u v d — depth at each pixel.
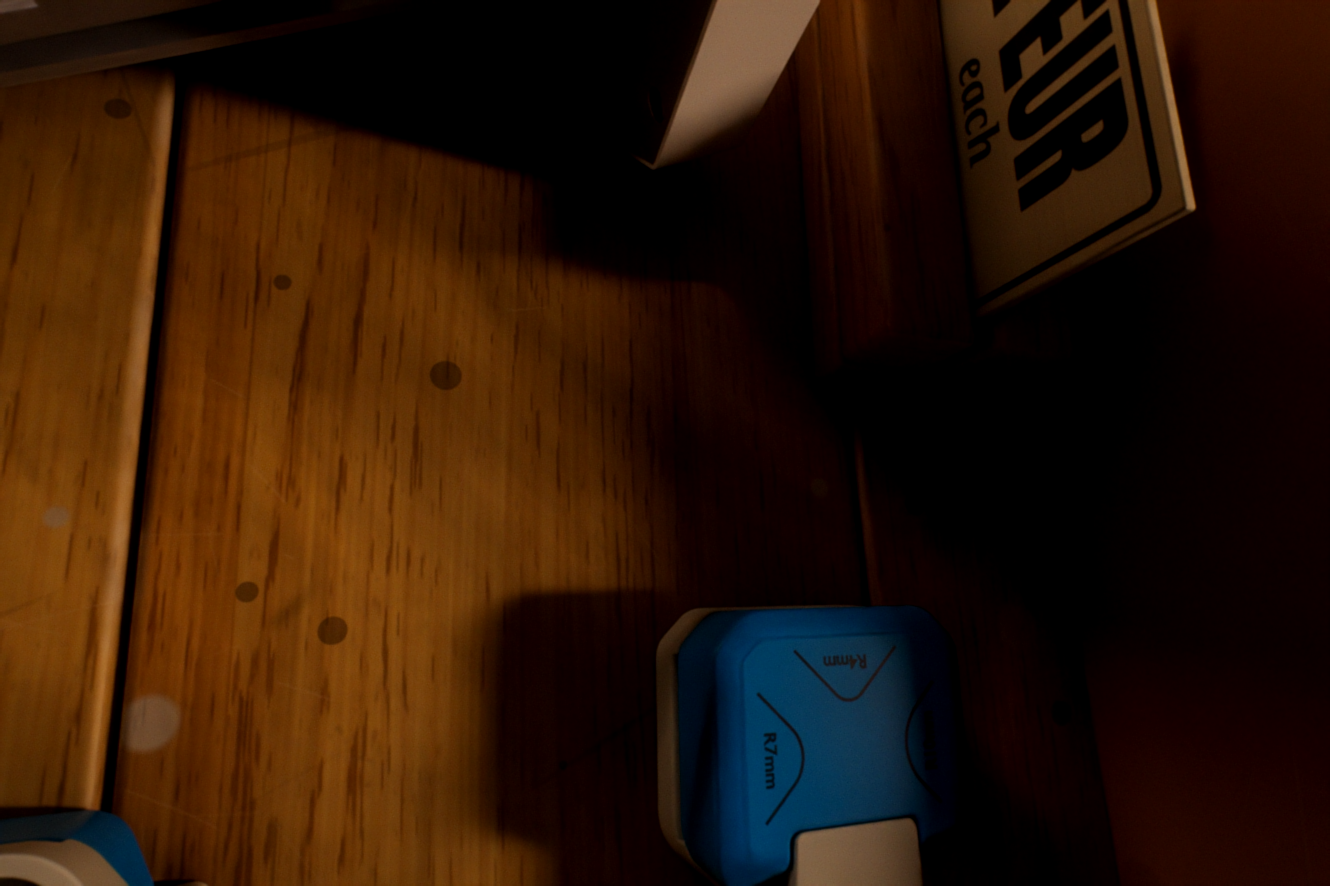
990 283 0.177
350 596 0.152
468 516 0.164
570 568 0.168
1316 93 0.156
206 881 0.134
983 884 0.184
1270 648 0.163
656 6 0.145
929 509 0.204
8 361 0.142
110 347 0.148
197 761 0.137
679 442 0.184
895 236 0.175
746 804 0.135
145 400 0.151
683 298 0.194
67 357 0.145
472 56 0.189
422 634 0.155
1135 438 0.194
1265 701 0.163
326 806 0.143
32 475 0.139
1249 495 0.167
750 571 0.183
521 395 0.174
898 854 0.143
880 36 0.189
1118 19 0.147
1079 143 0.154
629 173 0.197
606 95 0.188
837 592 0.189
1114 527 0.200
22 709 0.131
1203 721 0.176
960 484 0.210
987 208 0.179
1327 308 0.154
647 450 0.181
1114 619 0.199
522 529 0.167
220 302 0.157
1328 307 0.153
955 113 0.193
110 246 0.152
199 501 0.147
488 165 0.184
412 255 0.173
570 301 0.183
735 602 0.180
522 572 0.165
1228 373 0.172
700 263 0.198
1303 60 0.159
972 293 0.182
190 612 0.142
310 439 0.156
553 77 0.196
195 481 0.148
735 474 0.187
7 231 0.147
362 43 0.180
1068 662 0.208
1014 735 0.197
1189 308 0.181
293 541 0.151
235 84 0.168
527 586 0.164
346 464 0.158
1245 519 0.168
